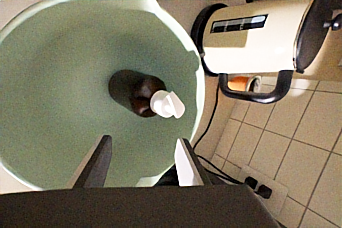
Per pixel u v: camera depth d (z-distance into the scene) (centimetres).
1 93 12.8
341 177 36.0
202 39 35.8
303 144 41.7
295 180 40.8
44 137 19.3
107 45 25.0
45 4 11.0
